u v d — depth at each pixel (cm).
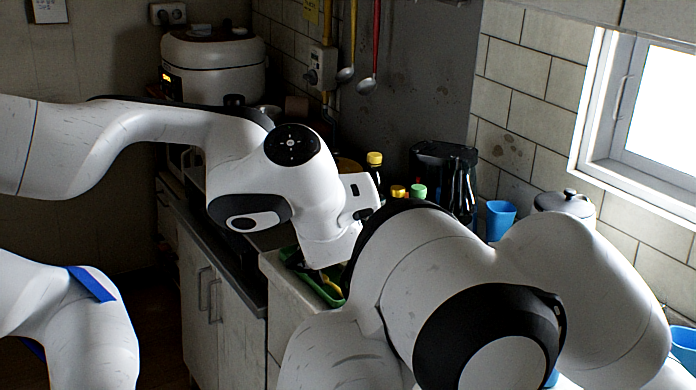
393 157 211.7
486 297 48.7
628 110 150.7
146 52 265.0
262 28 274.0
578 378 61.6
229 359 195.6
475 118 177.1
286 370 55.0
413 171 154.9
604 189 147.3
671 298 138.9
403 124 204.2
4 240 263.7
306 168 87.3
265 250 167.3
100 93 261.7
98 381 91.0
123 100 89.8
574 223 57.6
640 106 149.2
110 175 275.2
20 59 244.0
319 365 52.8
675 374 79.7
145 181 283.8
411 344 50.9
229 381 198.8
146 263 297.9
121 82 264.2
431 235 55.6
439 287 50.7
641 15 97.3
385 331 56.0
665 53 142.6
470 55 174.5
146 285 296.9
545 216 59.0
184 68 235.5
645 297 59.7
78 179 81.7
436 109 189.8
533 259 56.2
